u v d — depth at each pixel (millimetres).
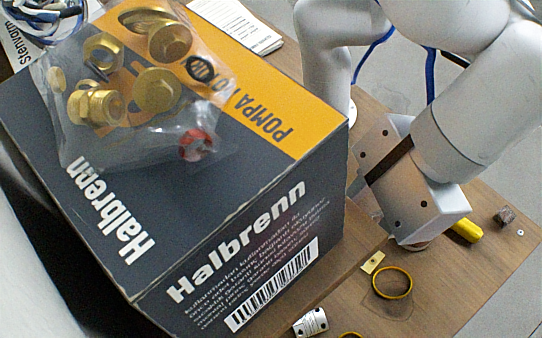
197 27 313
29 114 291
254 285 315
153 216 240
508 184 1853
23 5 388
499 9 343
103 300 349
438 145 379
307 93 271
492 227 856
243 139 259
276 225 277
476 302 787
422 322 783
